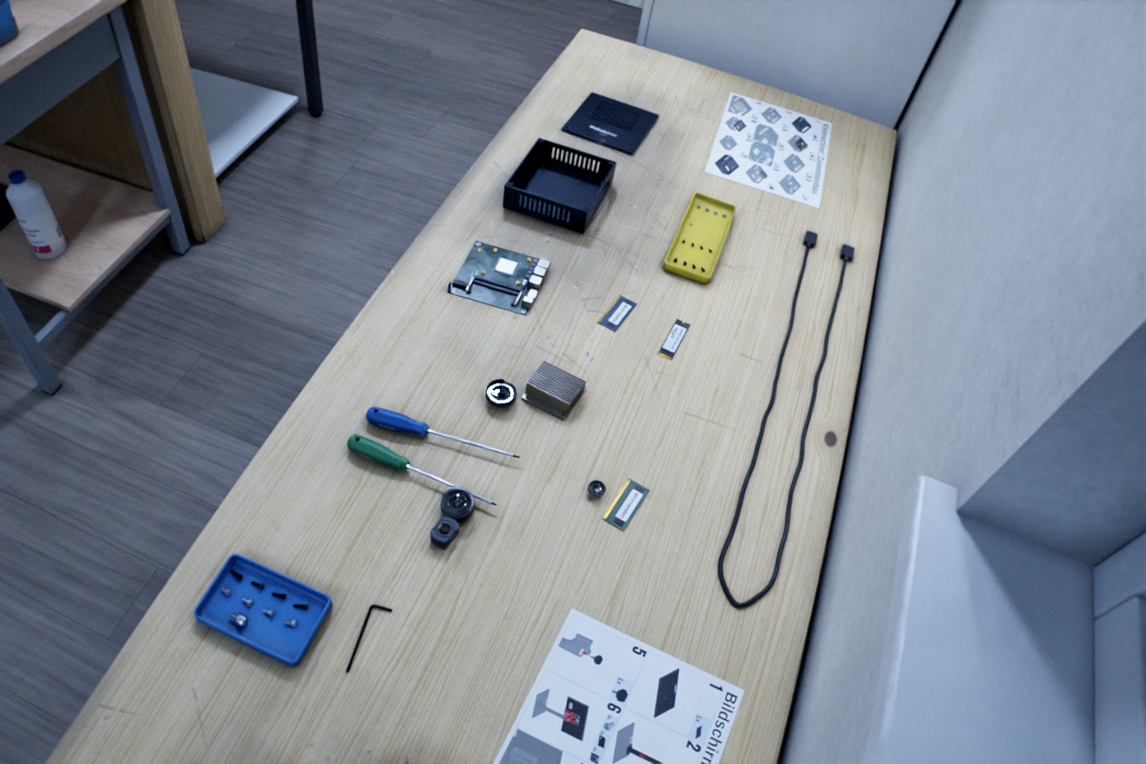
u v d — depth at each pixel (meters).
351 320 2.192
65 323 1.925
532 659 0.856
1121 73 0.588
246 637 0.834
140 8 1.713
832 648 0.822
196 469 1.887
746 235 1.281
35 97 1.575
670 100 1.489
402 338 1.089
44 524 1.766
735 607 0.911
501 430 1.019
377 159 2.601
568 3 3.350
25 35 1.492
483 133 2.732
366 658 0.839
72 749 0.753
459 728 0.808
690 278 1.203
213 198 2.262
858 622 0.772
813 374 1.124
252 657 0.827
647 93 1.495
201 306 2.176
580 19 3.274
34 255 1.995
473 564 0.912
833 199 1.364
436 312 1.121
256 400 2.015
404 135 2.688
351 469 0.967
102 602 1.679
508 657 0.855
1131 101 0.554
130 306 2.155
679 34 1.609
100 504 1.809
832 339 1.167
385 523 0.931
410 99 2.816
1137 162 0.515
